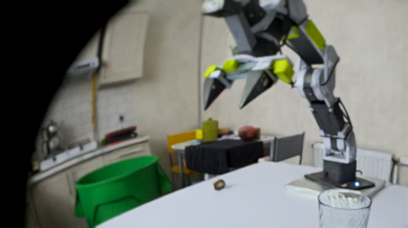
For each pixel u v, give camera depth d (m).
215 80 0.351
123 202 1.125
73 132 1.402
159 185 1.403
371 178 0.792
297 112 1.970
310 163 2.089
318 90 0.497
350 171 0.711
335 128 0.615
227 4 0.227
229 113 2.383
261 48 0.333
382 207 0.621
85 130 1.515
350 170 0.709
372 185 0.713
